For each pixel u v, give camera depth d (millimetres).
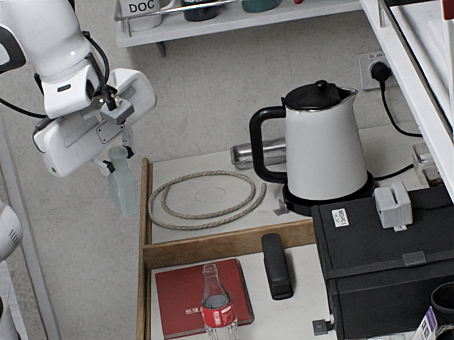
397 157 2533
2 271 3894
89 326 2880
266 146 2653
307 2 2463
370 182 2415
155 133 2669
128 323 2881
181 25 2455
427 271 1943
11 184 2703
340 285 1948
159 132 2668
